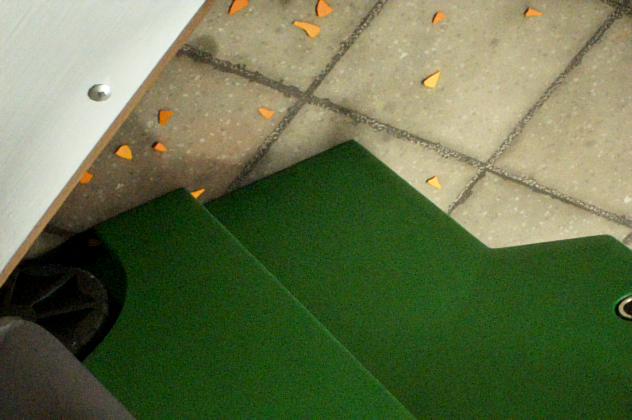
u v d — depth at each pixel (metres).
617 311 1.242
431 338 1.257
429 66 1.454
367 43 1.411
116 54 0.404
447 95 1.482
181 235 1.378
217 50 1.356
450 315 1.270
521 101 1.520
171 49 0.411
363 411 1.176
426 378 1.227
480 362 1.226
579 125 1.567
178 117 1.383
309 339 1.245
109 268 1.425
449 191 1.555
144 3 0.398
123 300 1.388
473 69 1.475
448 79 1.471
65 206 1.394
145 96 1.357
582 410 1.167
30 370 0.098
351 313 1.299
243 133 1.420
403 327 1.273
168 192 1.428
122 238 1.395
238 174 1.446
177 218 1.397
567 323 1.234
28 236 0.430
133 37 0.403
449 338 1.252
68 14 0.392
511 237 1.624
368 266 1.336
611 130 1.587
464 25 1.440
